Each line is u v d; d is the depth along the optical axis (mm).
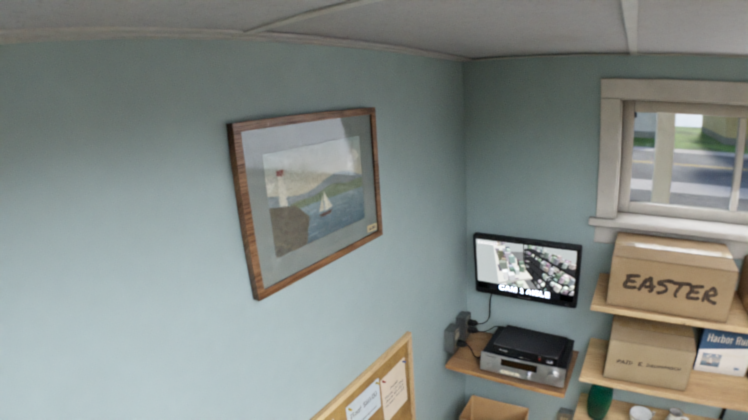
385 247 1241
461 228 1733
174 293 666
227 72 711
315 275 986
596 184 1440
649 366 1232
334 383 1088
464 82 1606
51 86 456
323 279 1012
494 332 1853
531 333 1586
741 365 1179
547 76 1427
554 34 920
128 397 592
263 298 822
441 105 1464
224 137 726
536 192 1576
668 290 1136
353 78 1027
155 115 603
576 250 1448
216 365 752
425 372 1587
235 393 796
